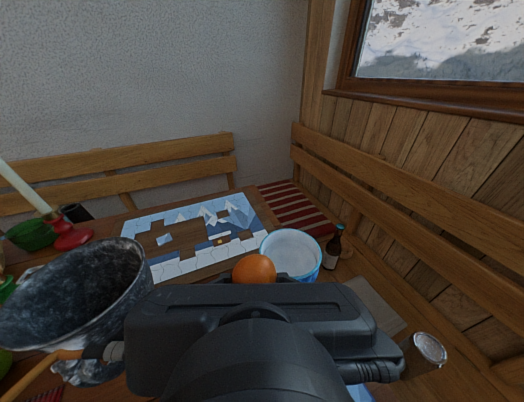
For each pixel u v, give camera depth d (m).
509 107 0.417
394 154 0.618
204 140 0.948
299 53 0.918
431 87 0.539
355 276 0.715
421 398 0.450
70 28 0.630
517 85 0.405
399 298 0.642
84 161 0.819
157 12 0.679
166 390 0.075
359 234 0.869
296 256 0.359
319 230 0.872
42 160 0.766
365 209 0.732
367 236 0.825
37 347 0.167
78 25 0.633
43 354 0.311
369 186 0.711
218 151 1.007
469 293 0.473
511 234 0.379
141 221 0.571
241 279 0.212
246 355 0.070
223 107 0.936
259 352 0.071
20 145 0.752
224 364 0.068
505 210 0.412
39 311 0.226
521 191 0.385
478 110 0.411
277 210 1.007
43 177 0.800
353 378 0.106
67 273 0.259
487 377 0.475
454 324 0.571
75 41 0.650
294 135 1.117
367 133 0.696
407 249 0.657
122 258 0.295
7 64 0.627
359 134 0.731
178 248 0.481
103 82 0.733
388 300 0.638
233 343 0.077
